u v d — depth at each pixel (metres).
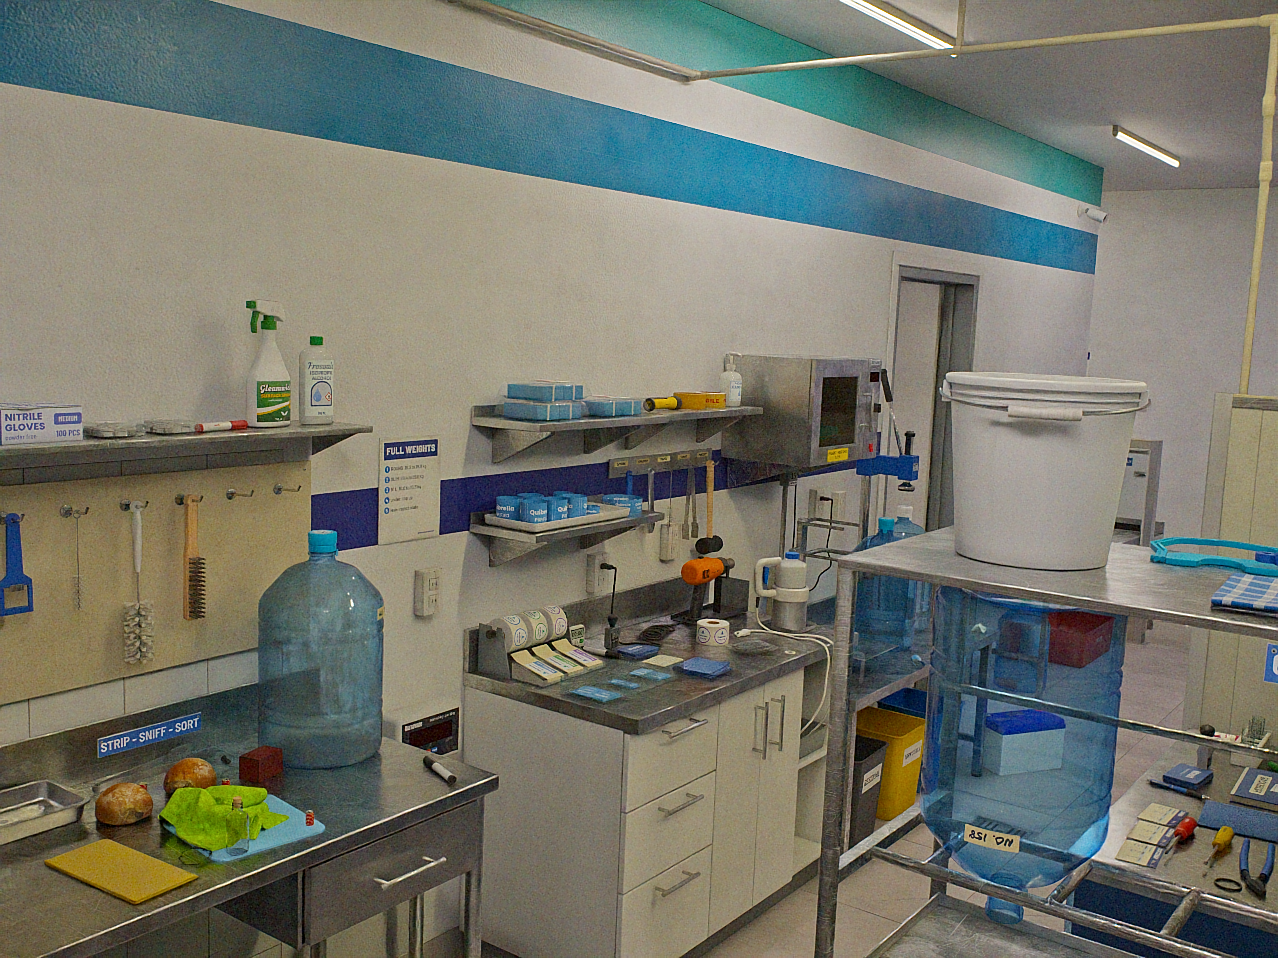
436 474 3.240
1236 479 3.094
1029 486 1.658
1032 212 6.598
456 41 3.141
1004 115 5.829
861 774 4.322
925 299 6.157
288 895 2.293
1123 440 1.672
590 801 3.178
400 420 3.126
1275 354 8.126
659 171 3.892
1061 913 1.689
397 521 3.147
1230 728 3.149
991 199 6.117
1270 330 8.132
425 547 3.244
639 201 3.825
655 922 3.276
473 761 3.416
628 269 3.816
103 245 2.444
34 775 2.432
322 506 2.955
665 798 3.250
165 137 2.525
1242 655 3.118
